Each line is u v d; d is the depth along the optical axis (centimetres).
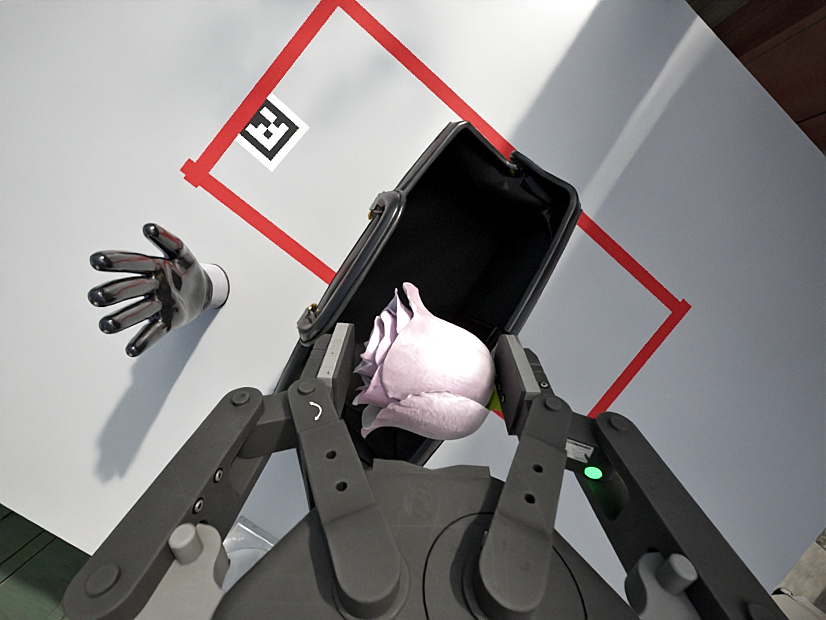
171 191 53.1
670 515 8.5
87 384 54.4
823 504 71.0
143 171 52.4
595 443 10.9
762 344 66.1
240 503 10.2
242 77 52.6
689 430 66.2
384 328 14.6
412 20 54.3
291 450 58.7
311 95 53.9
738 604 7.1
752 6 94.3
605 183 60.0
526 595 6.3
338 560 6.6
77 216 52.1
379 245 28.6
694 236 62.6
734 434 67.3
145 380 55.3
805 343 67.0
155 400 55.7
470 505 8.5
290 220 55.3
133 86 51.3
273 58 52.8
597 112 58.7
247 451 11.1
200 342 55.6
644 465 9.7
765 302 65.3
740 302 64.8
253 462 11.2
